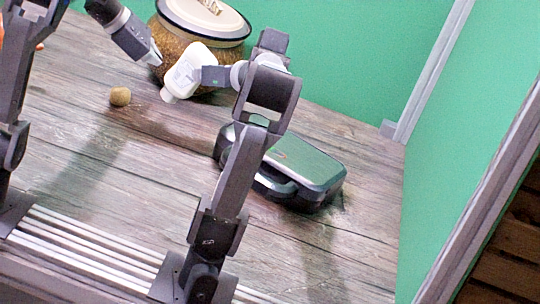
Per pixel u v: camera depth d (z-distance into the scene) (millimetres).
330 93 2312
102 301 1432
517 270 2188
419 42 2205
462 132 1678
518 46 1495
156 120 1974
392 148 2259
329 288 1656
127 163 1785
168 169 1819
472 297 2250
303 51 2270
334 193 1912
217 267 1420
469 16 2090
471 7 2099
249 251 1671
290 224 1798
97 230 1519
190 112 2059
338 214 1894
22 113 1809
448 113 1890
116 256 1477
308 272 1677
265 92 1242
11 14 1291
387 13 2184
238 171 1294
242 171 1293
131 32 1649
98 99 1966
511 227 2134
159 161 1833
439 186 1696
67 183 1657
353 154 2157
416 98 2234
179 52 1993
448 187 1615
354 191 2003
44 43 2107
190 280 1409
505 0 1745
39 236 1462
